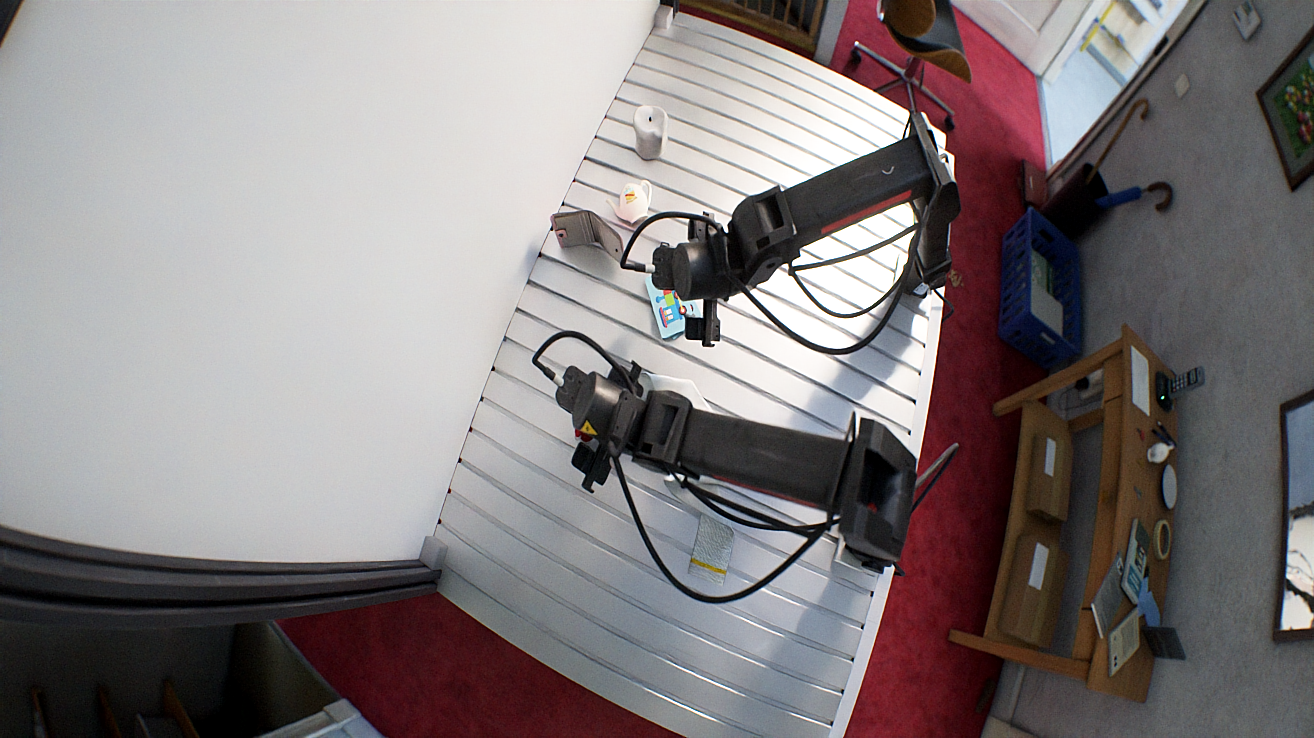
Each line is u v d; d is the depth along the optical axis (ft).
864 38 6.581
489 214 2.128
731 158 2.994
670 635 2.363
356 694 4.362
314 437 1.335
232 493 0.961
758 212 1.674
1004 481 5.005
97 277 0.381
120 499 0.511
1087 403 4.176
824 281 2.804
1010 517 4.219
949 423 5.170
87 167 0.284
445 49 1.391
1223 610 1.538
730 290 1.894
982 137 6.210
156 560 0.627
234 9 0.546
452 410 2.340
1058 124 6.472
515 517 2.488
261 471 1.086
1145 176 3.489
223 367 0.863
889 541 1.234
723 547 2.449
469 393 2.482
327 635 4.504
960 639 4.346
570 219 2.578
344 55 0.969
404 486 2.035
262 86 0.733
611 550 2.496
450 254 1.917
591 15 2.326
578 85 2.529
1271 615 0.961
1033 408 4.480
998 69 6.669
